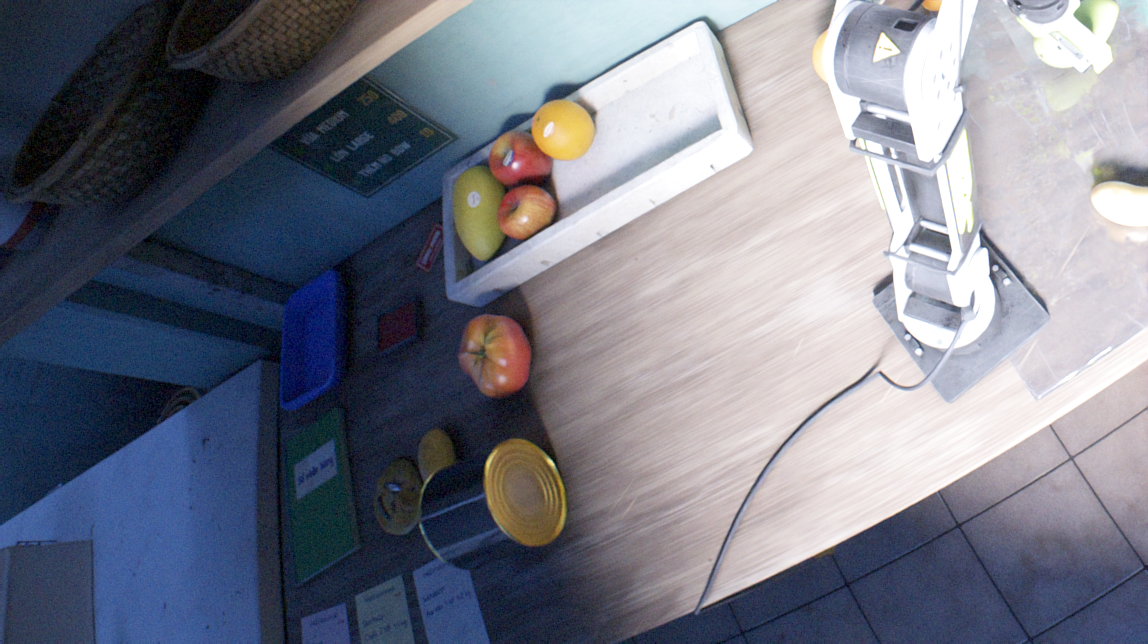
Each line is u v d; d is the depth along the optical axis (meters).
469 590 0.412
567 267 0.649
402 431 0.502
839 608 1.026
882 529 1.132
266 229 0.505
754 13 0.870
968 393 0.587
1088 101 0.776
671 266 0.657
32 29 0.212
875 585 1.060
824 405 0.576
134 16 0.273
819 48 0.744
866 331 0.622
